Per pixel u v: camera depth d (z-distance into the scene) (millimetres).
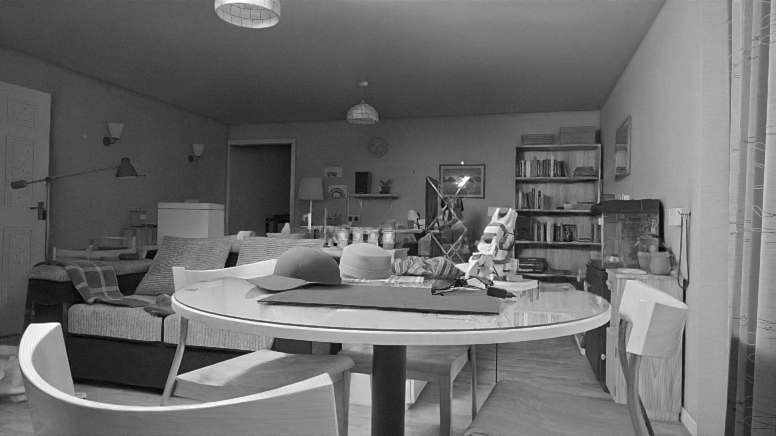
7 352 2791
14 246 4031
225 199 7015
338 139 6613
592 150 5745
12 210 4015
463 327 985
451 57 4074
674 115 2778
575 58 4035
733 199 1483
